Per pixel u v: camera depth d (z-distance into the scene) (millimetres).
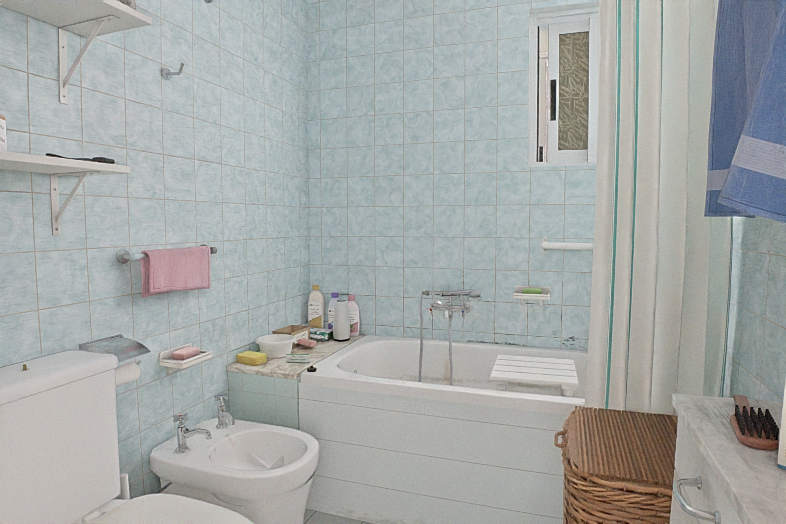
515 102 2182
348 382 1780
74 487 1121
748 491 539
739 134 1042
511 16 2158
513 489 1615
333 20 2437
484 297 2295
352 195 2475
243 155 2019
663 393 1386
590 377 1383
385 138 2395
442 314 2368
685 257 1346
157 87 1571
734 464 603
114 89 1415
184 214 1708
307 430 1859
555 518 1576
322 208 2535
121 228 1457
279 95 2261
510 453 1610
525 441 1590
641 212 1355
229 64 1913
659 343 1407
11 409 979
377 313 2479
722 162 1083
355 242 2489
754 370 1135
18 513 993
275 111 2234
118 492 1244
